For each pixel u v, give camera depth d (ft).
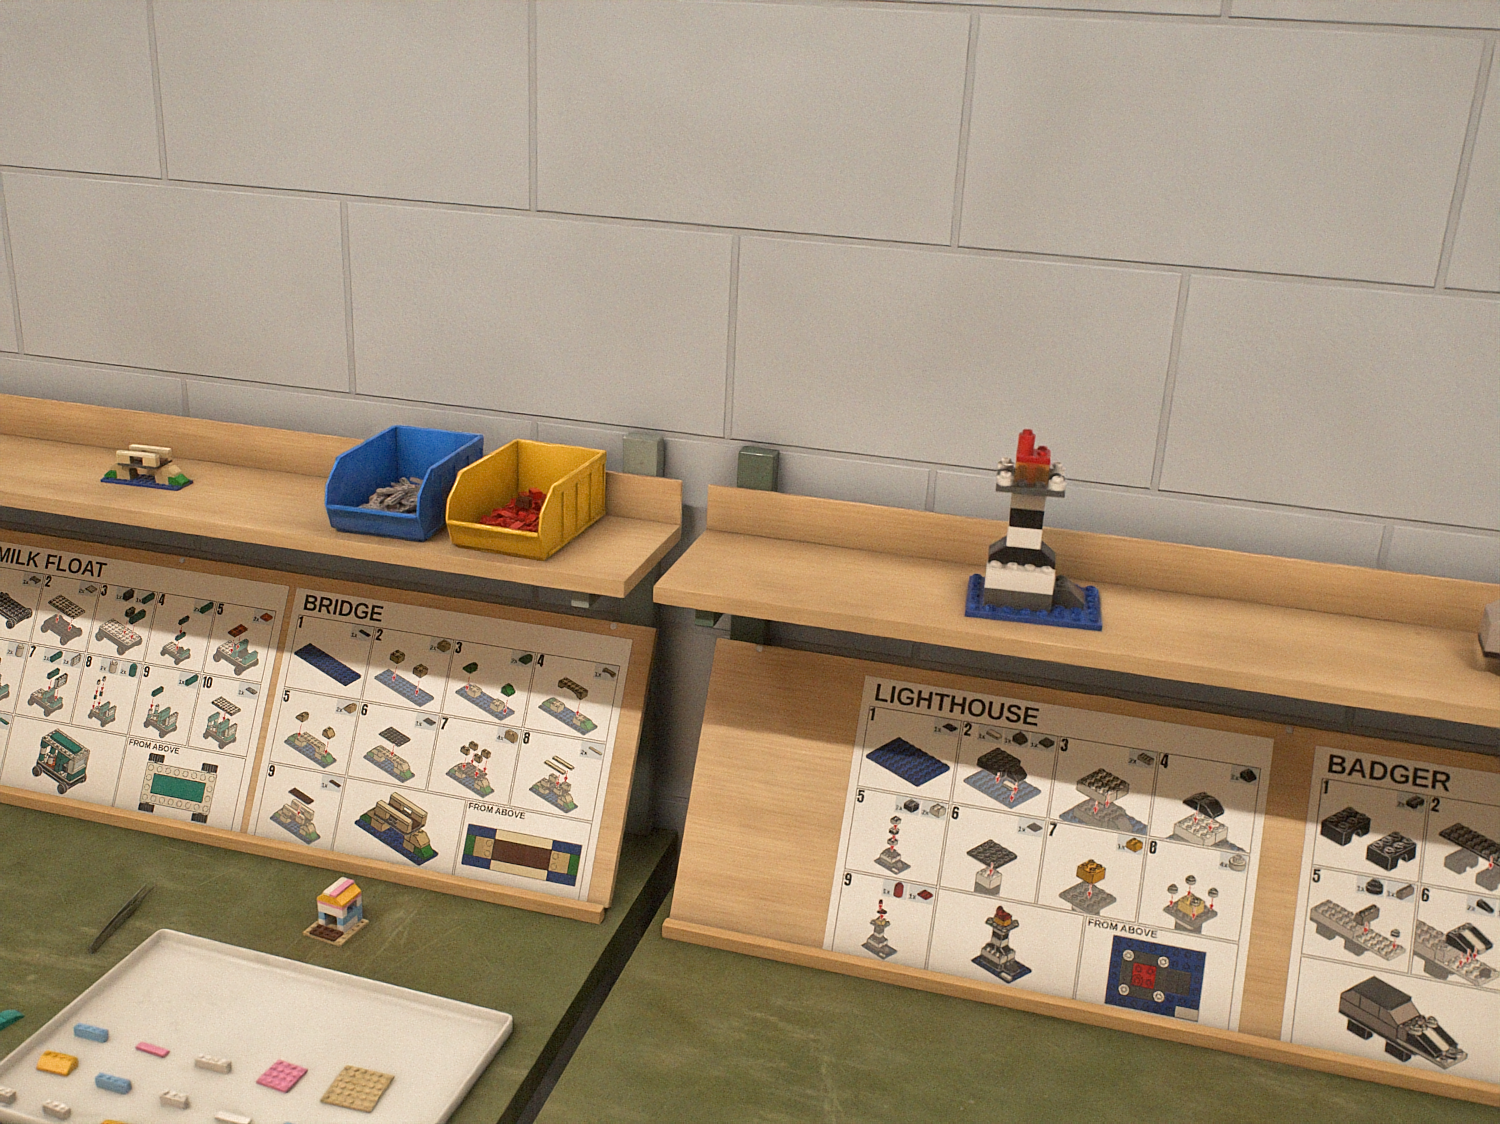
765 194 4.963
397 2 5.084
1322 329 4.637
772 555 5.074
